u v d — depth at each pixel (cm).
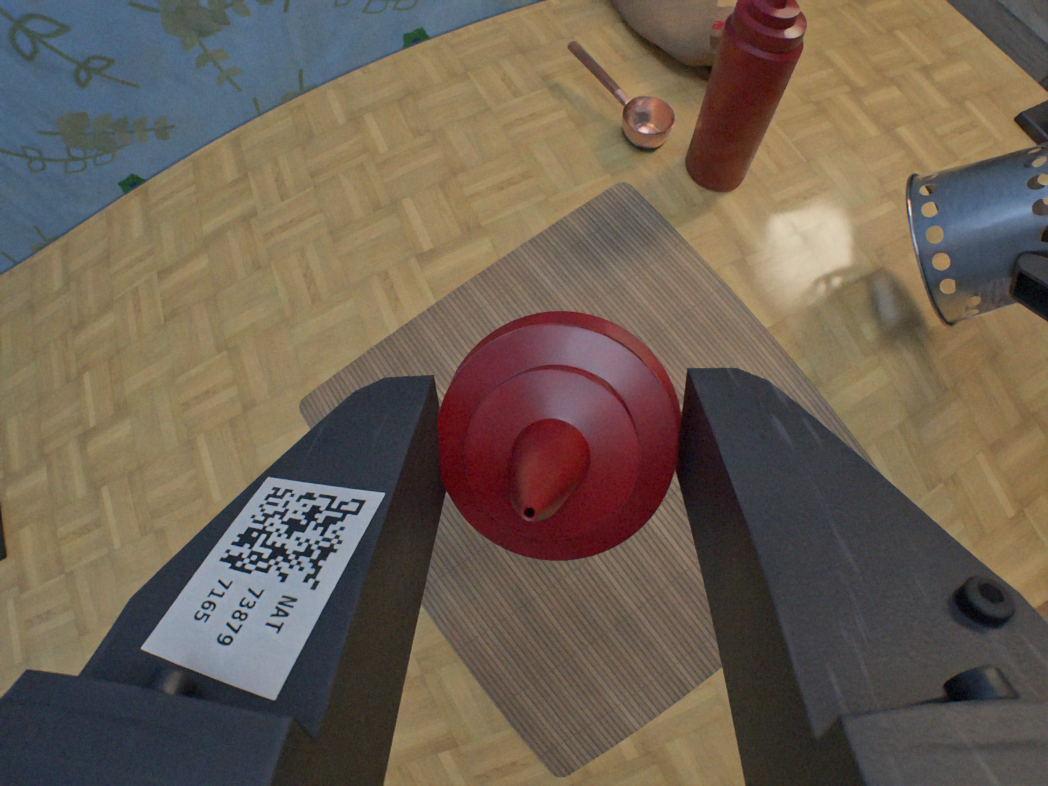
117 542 38.3
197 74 41.7
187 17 36.4
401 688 7.3
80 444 41.1
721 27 46.0
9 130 36.5
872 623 5.0
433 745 32.7
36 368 43.9
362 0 43.1
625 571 35.1
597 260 41.6
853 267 40.3
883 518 6.3
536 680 33.4
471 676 34.1
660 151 44.6
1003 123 43.7
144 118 42.5
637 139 42.7
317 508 7.4
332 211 45.3
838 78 46.3
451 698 33.7
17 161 39.0
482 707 33.4
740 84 31.3
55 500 39.8
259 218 45.9
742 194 42.9
